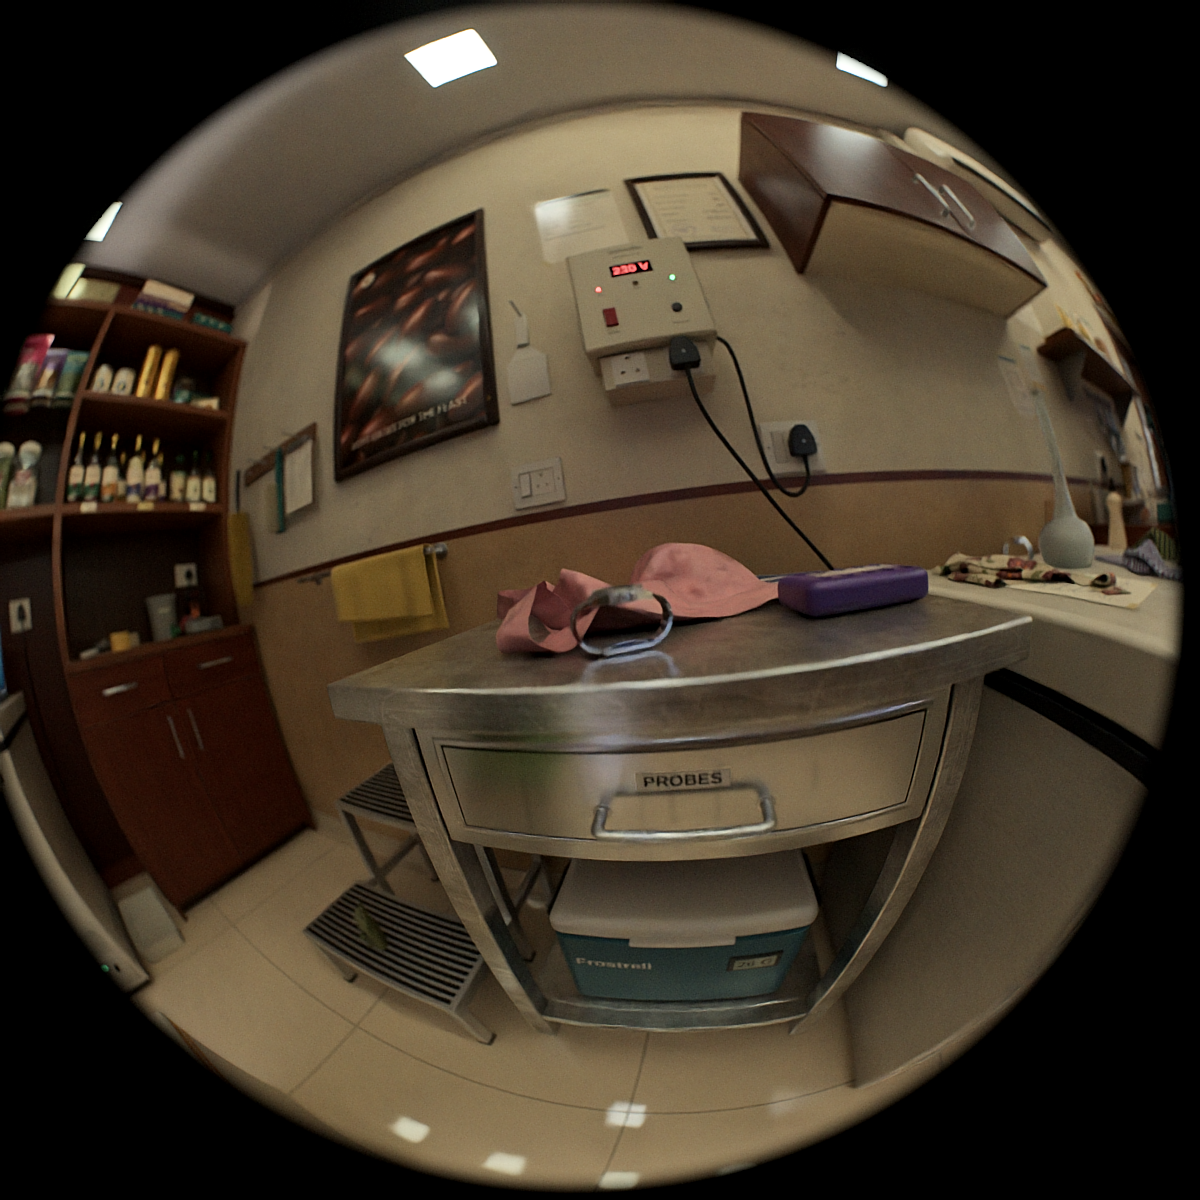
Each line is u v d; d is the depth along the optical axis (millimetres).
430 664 332
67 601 406
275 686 1046
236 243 605
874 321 487
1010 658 139
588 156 565
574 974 386
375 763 937
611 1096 190
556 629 403
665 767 245
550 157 590
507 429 723
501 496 742
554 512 718
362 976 464
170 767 578
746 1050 242
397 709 261
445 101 353
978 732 219
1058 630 116
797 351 556
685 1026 290
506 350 704
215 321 796
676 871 433
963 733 177
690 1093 167
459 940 490
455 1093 174
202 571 1105
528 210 640
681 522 660
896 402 510
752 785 230
